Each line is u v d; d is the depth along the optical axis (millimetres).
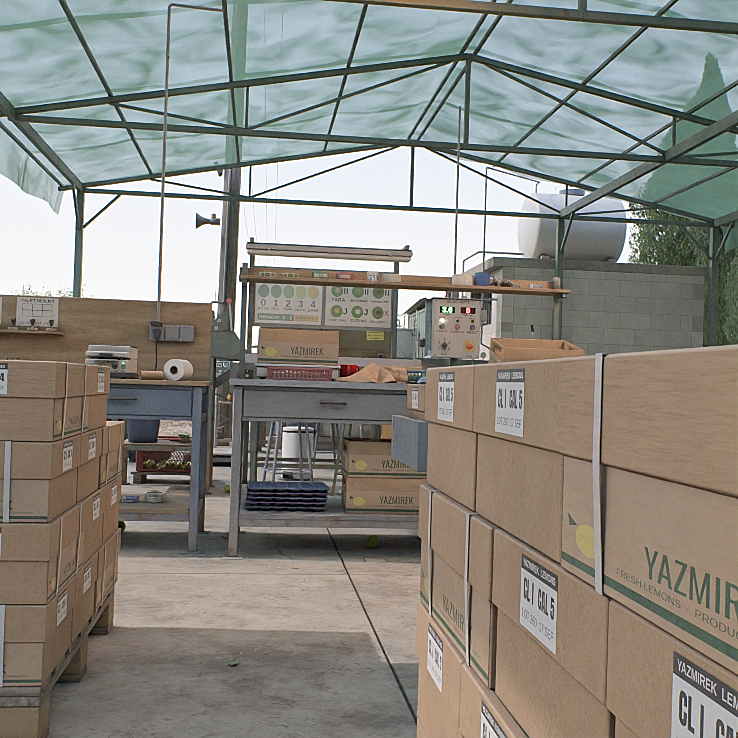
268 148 10073
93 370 2359
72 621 2224
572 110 8731
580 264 11050
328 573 3820
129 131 8575
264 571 3819
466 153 10771
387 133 10216
